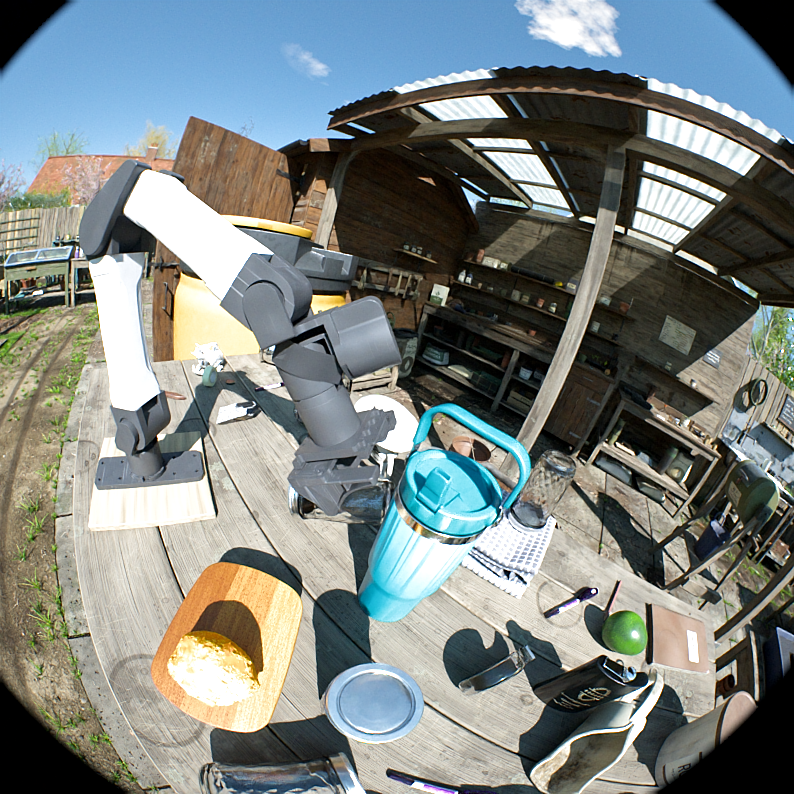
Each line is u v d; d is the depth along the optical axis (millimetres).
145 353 277
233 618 177
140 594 176
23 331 1374
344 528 402
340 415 273
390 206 2472
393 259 2835
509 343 2834
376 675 127
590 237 2518
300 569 312
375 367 256
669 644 158
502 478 1155
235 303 218
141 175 159
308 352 240
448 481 174
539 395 1122
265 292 211
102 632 100
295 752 82
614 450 2116
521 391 2985
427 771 75
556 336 2978
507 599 320
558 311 2949
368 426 299
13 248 1757
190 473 366
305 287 257
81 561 155
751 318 1246
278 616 198
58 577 336
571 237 2675
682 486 1663
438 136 1268
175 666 84
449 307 3460
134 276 233
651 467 1935
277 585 231
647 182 1066
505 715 141
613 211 780
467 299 3713
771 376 1105
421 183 2586
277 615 198
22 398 832
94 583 145
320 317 234
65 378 1271
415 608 294
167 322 1437
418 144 1920
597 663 128
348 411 281
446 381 3591
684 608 225
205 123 979
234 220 839
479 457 1533
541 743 88
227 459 456
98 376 494
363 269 2621
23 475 513
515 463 1219
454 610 298
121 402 252
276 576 290
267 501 404
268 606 204
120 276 209
